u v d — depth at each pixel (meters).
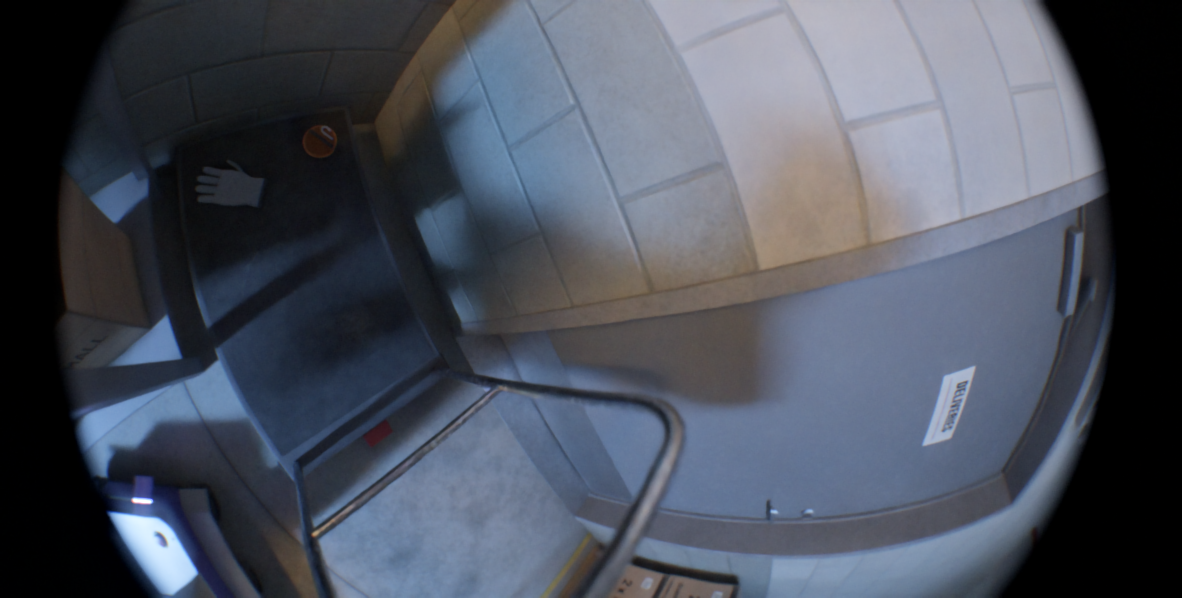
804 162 0.353
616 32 0.418
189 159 0.267
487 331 0.914
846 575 0.487
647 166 0.490
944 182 0.219
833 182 0.338
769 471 0.749
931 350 0.383
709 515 0.976
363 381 0.613
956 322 0.327
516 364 1.219
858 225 0.334
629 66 0.435
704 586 0.831
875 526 0.473
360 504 0.295
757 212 0.421
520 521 1.023
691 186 0.464
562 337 1.004
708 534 0.890
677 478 0.986
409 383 0.716
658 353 0.822
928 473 0.387
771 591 0.765
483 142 0.661
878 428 0.503
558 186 0.599
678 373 0.810
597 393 0.445
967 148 0.170
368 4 0.397
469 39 0.569
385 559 0.555
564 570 1.082
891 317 0.442
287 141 0.518
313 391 0.501
